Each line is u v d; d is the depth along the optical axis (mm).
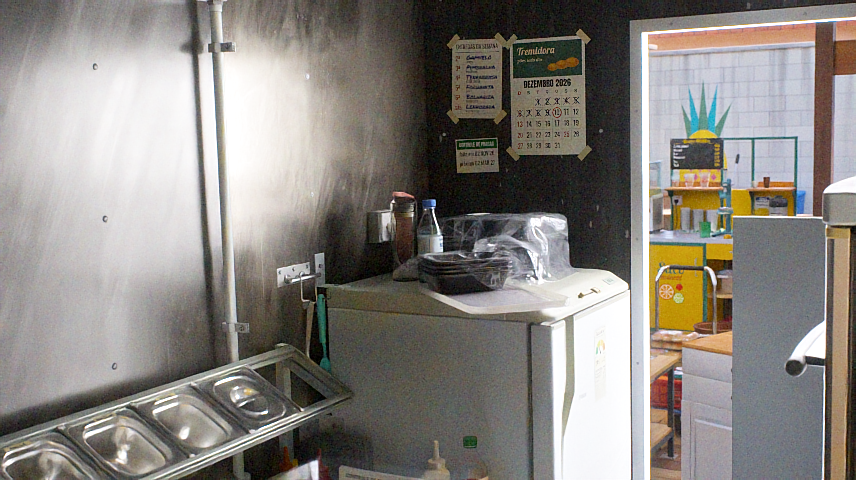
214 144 2340
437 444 2452
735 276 2973
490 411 2460
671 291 8537
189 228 2279
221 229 2326
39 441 1845
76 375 2019
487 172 3075
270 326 2535
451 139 3123
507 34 2993
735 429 3022
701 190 8741
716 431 4750
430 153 3165
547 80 2946
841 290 1573
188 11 2255
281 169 2553
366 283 2724
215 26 2271
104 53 2055
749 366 2982
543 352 2375
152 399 2094
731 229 8747
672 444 5619
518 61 2984
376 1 2897
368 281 2759
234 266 2412
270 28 2499
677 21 2741
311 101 2650
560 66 2922
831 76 8356
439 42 3106
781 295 2916
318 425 2715
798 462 2945
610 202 2895
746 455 3015
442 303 2493
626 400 2824
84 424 1937
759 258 2934
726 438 4710
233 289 2342
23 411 1915
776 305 2926
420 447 2571
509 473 2453
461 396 2495
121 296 2113
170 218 2227
